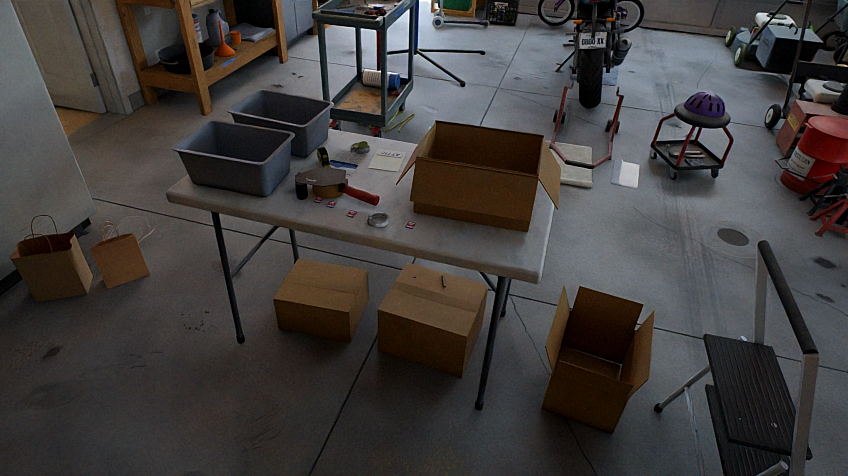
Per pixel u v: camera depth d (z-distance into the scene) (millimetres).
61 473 1715
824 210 2962
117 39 3569
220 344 2160
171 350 2127
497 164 1791
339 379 2045
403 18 5937
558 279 2550
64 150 2441
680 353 2210
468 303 2059
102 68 3573
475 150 1780
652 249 2763
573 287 2509
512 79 4591
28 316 2243
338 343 2187
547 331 2281
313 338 2203
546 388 2046
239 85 4274
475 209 1531
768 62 4568
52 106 2338
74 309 2283
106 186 3046
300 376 2049
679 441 1887
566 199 3112
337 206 1677
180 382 2008
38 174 2341
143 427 1855
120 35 3586
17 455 1758
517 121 3928
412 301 2058
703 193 3219
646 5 5860
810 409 1240
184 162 1684
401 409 1949
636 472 1789
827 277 2634
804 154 3170
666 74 4825
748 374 1557
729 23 5728
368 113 3402
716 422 1689
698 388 2072
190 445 1808
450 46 5230
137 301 2334
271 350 2145
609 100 4302
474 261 1498
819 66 3817
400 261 2614
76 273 2279
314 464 1780
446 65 4805
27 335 2161
